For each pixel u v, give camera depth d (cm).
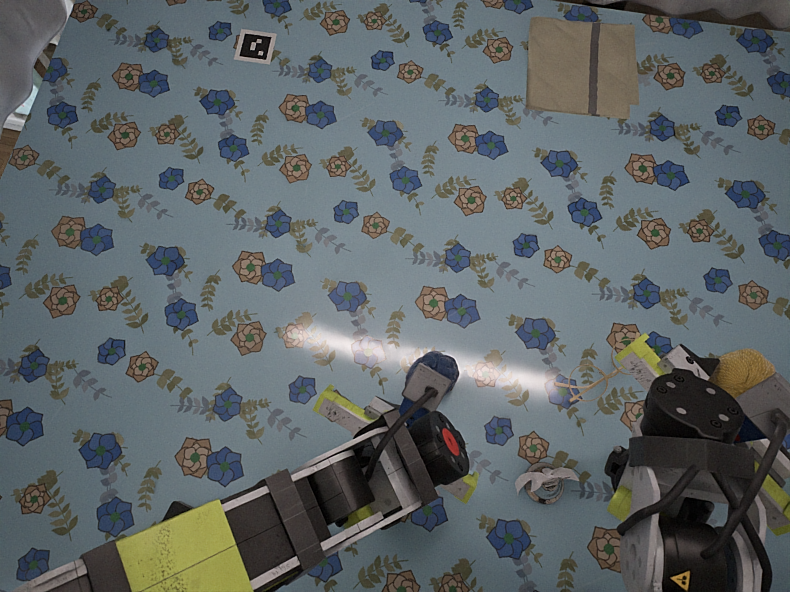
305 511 49.5
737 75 100.7
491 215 93.8
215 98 100.1
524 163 96.4
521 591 78.5
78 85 100.8
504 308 89.4
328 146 97.5
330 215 94.0
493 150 97.1
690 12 103.9
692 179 95.4
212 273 91.3
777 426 45.3
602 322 88.8
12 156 97.1
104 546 41.2
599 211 93.9
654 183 95.2
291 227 93.4
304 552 48.0
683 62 101.6
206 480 82.6
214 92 100.5
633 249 92.1
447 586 78.7
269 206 94.4
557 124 98.4
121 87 100.7
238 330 88.7
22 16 97.1
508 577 79.0
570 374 85.0
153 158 96.9
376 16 104.7
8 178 95.9
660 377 49.6
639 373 59.4
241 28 104.1
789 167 95.8
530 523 80.8
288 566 47.1
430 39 103.3
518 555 79.7
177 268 91.5
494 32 103.6
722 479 43.5
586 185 95.2
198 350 87.8
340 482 52.1
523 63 101.8
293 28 104.1
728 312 89.1
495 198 94.7
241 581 44.7
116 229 93.4
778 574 79.2
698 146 97.0
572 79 100.3
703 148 96.9
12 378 86.8
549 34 102.7
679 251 91.9
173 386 86.3
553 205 94.2
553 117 98.8
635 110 99.0
